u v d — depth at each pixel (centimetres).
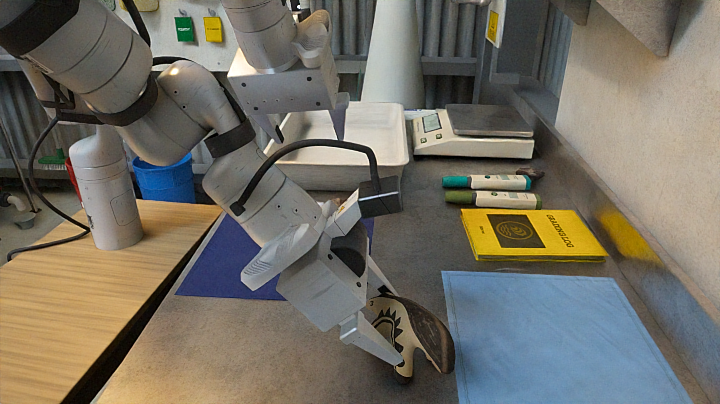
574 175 93.5
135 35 37.6
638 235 68.3
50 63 33.1
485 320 63.3
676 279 58.5
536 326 62.2
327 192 97.8
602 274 72.5
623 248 72.6
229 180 45.1
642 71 88.2
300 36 56.9
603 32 105.5
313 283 46.3
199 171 281.1
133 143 41.7
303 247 43.3
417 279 71.6
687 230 73.1
